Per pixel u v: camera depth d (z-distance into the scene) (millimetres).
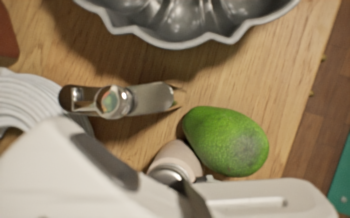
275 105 339
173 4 341
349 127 1080
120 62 362
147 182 119
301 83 335
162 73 355
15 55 366
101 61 365
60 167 100
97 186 97
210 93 349
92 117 369
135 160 364
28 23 376
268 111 341
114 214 94
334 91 1082
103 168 102
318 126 1094
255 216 165
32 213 100
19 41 379
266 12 307
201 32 323
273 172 343
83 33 367
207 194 203
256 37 339
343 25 1069
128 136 364
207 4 340
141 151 363
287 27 334
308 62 333
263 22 245
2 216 102
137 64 359
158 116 358
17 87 321
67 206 98
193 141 304
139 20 334
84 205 97
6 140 386
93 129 370
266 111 341
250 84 342
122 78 362
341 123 1083
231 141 275
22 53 379
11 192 102
